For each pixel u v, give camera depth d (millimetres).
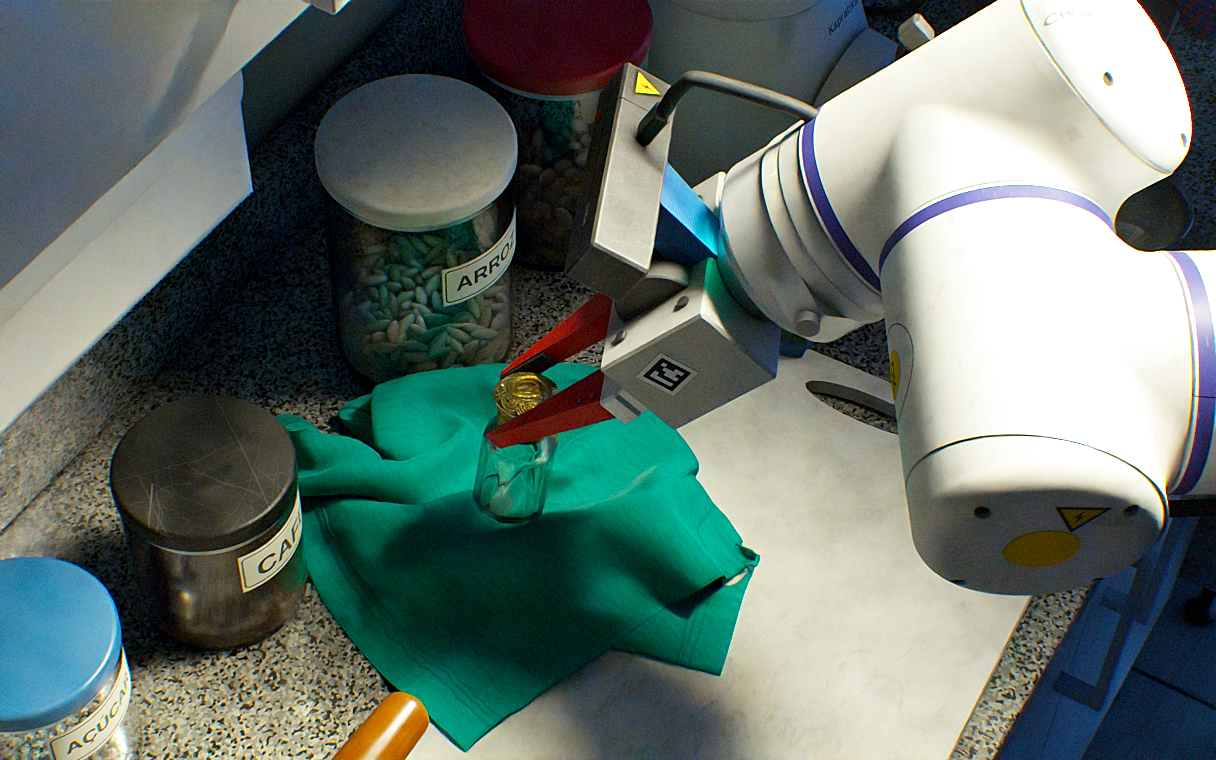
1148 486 853
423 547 1221
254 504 1134
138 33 606
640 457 1261
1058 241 897
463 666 1181
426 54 1457
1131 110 910
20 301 995
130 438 1159
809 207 981
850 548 1246
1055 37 909
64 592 1095
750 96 998
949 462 859
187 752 1162
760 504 1264
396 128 1236
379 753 758
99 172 618
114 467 1146
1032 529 862
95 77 598
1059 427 847
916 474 878
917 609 1220
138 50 610
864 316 1011
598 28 1295
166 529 1122
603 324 1129
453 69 1500
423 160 1220
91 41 589
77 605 1091
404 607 1215
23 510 1260
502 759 1152
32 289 999
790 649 1201
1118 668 1978
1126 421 861
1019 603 1225
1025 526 860
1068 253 895
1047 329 871
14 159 581
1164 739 2208
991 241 896
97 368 1264
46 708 1053
